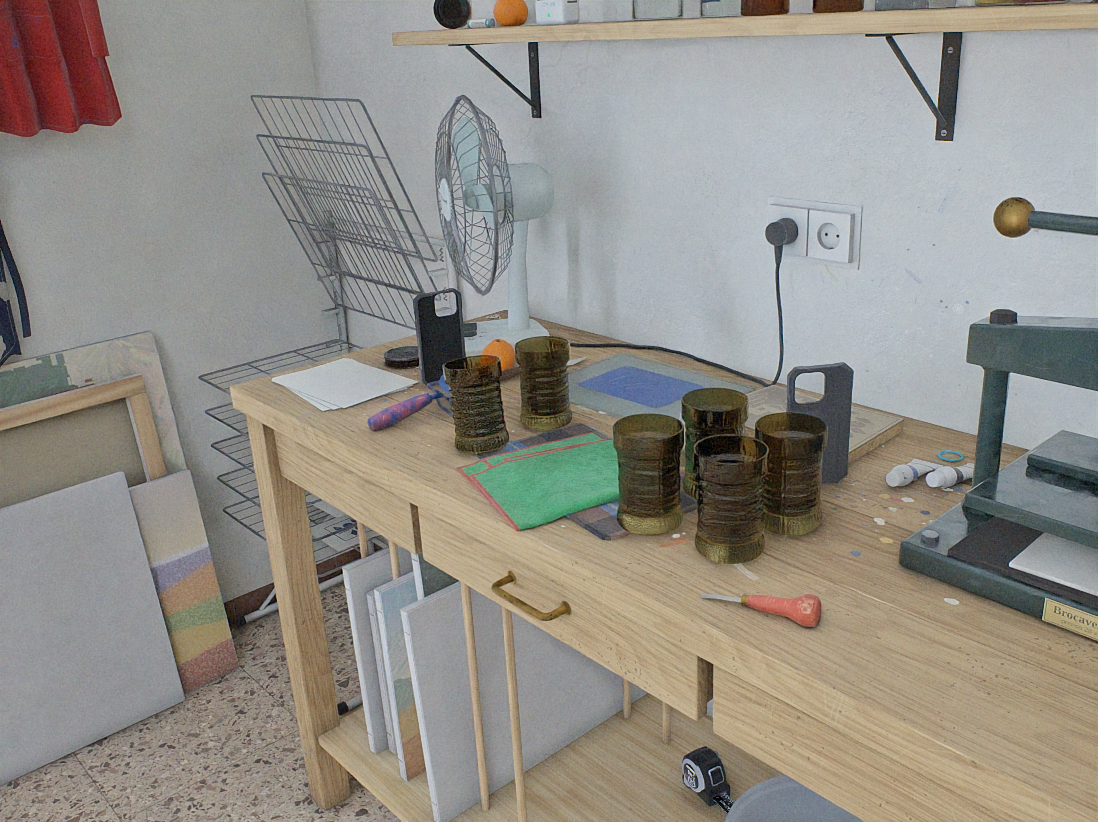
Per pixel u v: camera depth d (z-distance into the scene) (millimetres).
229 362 2430
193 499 2307
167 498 2268
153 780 2070
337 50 2296
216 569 2537
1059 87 1177
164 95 2183
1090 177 1179
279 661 2442
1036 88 1197
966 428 1386
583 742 1858
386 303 2437
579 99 1767
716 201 1603
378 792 1762
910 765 834
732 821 1354
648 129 1668
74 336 2177
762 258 1566
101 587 2170
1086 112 1163
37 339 2128
